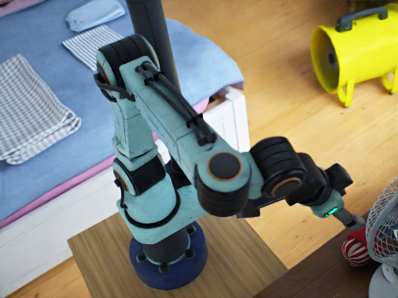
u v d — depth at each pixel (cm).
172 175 93.1
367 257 85.5
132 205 82.6
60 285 193.7
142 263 96.8
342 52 220.4
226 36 310.8
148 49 53.8
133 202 82.7
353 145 223.4
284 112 248.0
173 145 45.6
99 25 232.7
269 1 335.0
